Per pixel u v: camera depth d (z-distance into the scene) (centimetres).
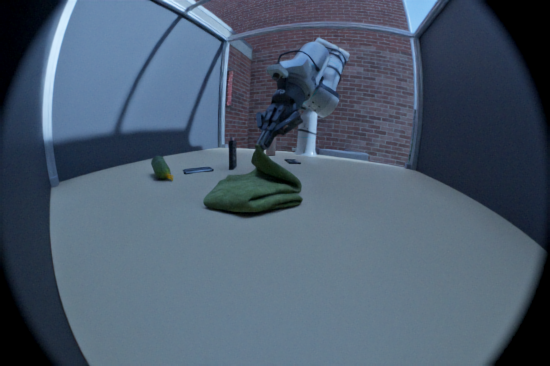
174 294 10.5
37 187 9.8
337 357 6.5
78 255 10.2
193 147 113.5
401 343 6.2
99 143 49.9
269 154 95.7
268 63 280.2
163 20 55.4
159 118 80.7
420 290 10.2
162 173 39.2
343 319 9.3
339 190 39.0
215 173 50.0
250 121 331.2
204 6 274.8
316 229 21.9
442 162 59.7
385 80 213.4
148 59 60.1
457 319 5.7
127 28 39.7
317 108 50.9
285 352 7.2
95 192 28.3
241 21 264.8
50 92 19.1
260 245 18.2
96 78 38.4
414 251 15.8
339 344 7.4
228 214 25.0
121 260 12.3
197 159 76.8
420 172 83.7
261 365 6.3
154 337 6.6
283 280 13.4
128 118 61.9
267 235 20.3
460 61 31.3
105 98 46.6
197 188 35.8
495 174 24.2
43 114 19.3
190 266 13.9
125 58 47.7
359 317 9.2
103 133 50.8
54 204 18.2
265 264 15.3
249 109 324.1
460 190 44.4
